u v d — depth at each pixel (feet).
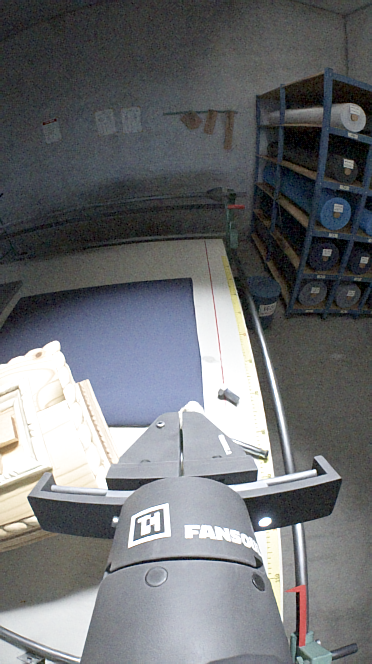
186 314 2.529
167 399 1.807
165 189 8.505
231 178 8.005
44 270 3.663
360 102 3.137
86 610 0.901
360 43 2.390
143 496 0.272
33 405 0.968
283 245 6.029
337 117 2.707
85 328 2.524
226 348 2.191
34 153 7.111
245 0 2.488
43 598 0.925
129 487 0.338
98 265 3.515
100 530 0.316
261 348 2.275
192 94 5.706
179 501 0.246
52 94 5.404
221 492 0.271
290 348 5.690
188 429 0.513
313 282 5.548
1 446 0.852
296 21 2.792
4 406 0.964
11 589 0.931
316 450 3.964
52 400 1.012
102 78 5.177
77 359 2.232
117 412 1.761
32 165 7.480
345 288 5.507
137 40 4.096
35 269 3.750
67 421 0.962
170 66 4.917
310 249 5.015
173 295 2.775
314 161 4.048
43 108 5.774
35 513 0.316
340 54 3.372
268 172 6.938
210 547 0.184
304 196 4.803
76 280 3.280
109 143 7.112
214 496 0.259
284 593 2.412
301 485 0.298
